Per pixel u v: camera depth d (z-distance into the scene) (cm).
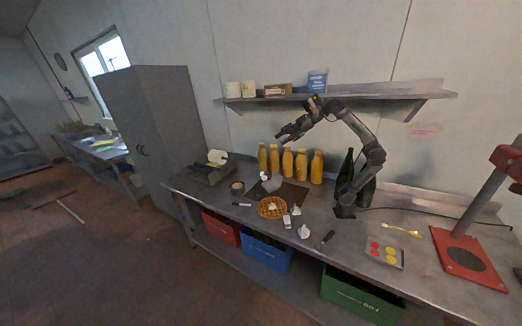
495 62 64.2
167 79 136.2
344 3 78.9
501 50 62.4
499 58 63.4
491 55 64.0
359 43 82.3
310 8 86.3
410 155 91.3
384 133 93.1
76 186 320.5
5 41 360.0
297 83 105.9
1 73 362.7
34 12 274.1
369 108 91.7
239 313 123.8
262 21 100.8
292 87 107.5
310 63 97.2
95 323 125.8
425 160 88.8
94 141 276.9
